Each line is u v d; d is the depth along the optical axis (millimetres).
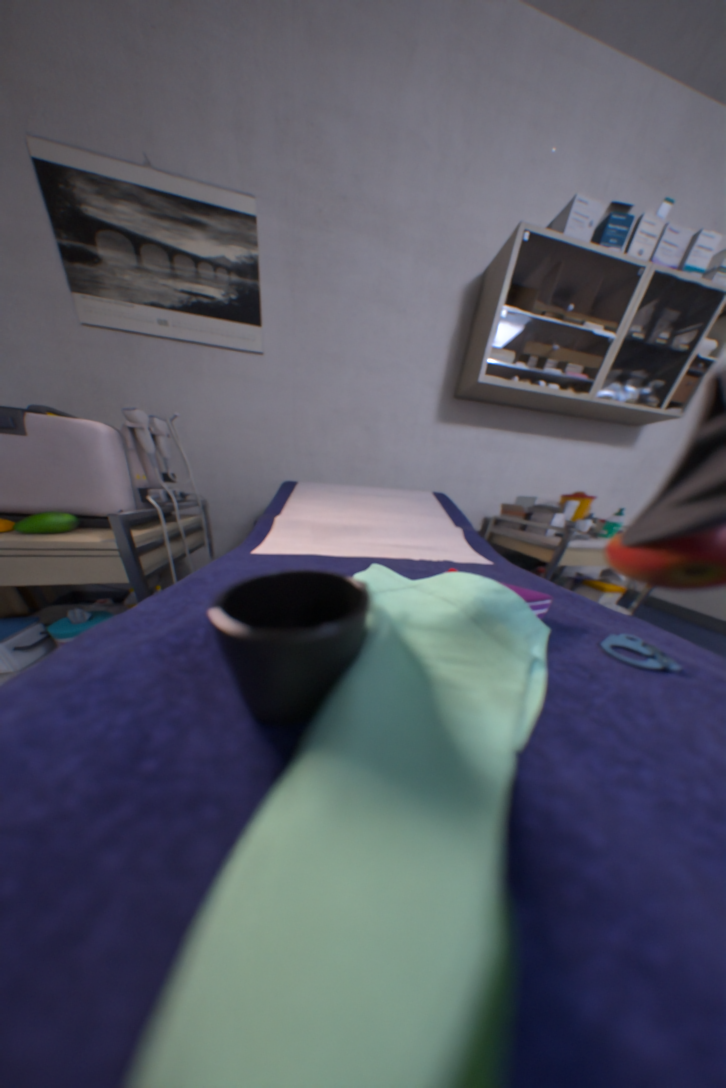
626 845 107
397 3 616
